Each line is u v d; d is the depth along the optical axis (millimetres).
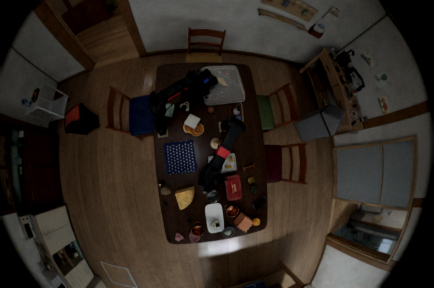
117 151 1590
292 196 1846
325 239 1861
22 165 504
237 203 984
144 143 1658
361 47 869
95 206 1426
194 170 956
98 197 1457
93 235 1330
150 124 1234
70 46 895
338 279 887
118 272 1276
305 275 1692
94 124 1440
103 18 1708
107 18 1756
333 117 1224
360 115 1322
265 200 1016
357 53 1019
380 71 675
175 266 1476
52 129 1393
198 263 1531
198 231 862
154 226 1537
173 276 1436
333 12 679
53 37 518
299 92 2105
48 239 531
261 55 2045
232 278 1545
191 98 1033
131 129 1206
